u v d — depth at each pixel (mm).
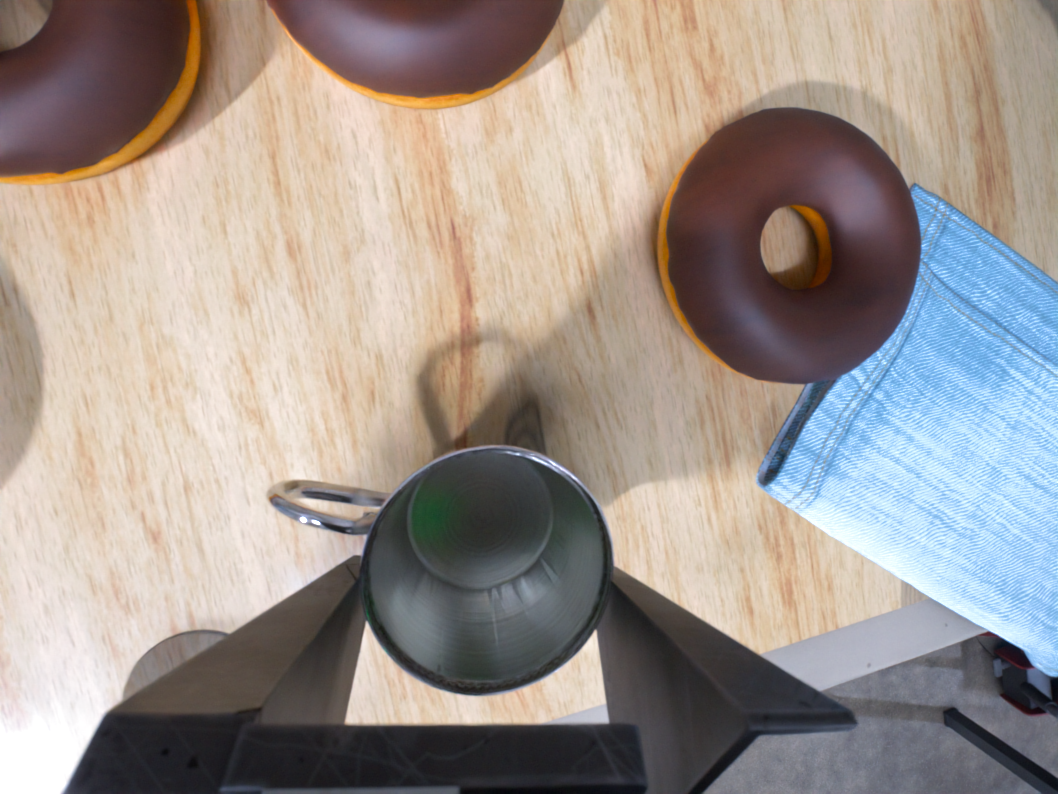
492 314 203
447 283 199
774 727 79
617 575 161
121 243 179
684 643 108
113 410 180
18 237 174
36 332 175
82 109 147
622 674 137
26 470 176
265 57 186
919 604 243
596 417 211
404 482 142
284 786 61
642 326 214
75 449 178
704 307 185
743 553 224
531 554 206
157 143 180
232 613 189
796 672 232
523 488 205
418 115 196
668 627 117
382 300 195
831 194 192
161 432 183
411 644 152
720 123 217
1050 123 248
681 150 215
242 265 186
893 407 229
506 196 202
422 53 162
